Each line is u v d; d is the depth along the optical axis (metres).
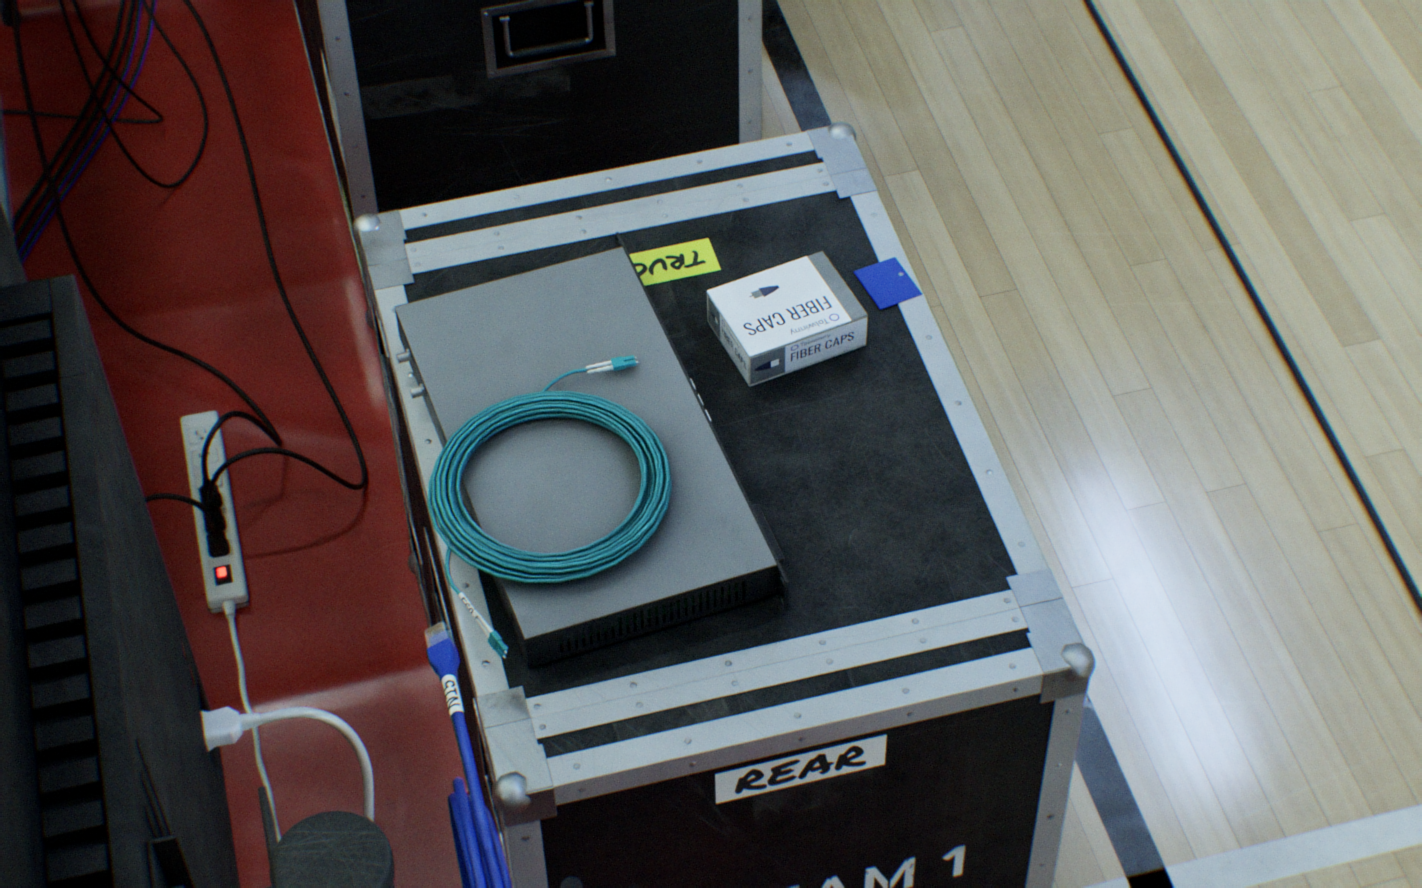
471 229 2.624
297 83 3.894
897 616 2.279
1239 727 3.071
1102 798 3.008
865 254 2.587
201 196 3.731
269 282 3.610
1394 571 3.224
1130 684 3.117
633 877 2.316
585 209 2.638
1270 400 3.421
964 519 2.354
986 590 2.298
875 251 2.588
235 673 3.156
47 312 1.526
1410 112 3.796
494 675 2.246
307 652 3.175
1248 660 3.137
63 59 3.944
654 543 2.280
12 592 1.360
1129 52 3.901
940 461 2.401
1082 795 3.012
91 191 3.743
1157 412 3.411
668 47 3.110
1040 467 3.351
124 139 3.818
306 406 3.450
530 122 3.143
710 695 2.226
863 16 3.972
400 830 2.999
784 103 3.840
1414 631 3.161
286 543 3.292
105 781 1.301
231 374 3.493
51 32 3.987
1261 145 3.755
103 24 3.998
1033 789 2.384
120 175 3.765
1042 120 3.802
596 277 2.504
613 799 2.209
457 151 3.148
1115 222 3.654
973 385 3.451
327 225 3.684
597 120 3.169
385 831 2.999
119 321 3.399
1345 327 3.507
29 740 1.311
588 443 2.361
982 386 3.449
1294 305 3.537
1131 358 3.477
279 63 3.926
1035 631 2.264
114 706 1.332
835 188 2.651
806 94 3.852
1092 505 3.306
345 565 3.266
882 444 2.417
